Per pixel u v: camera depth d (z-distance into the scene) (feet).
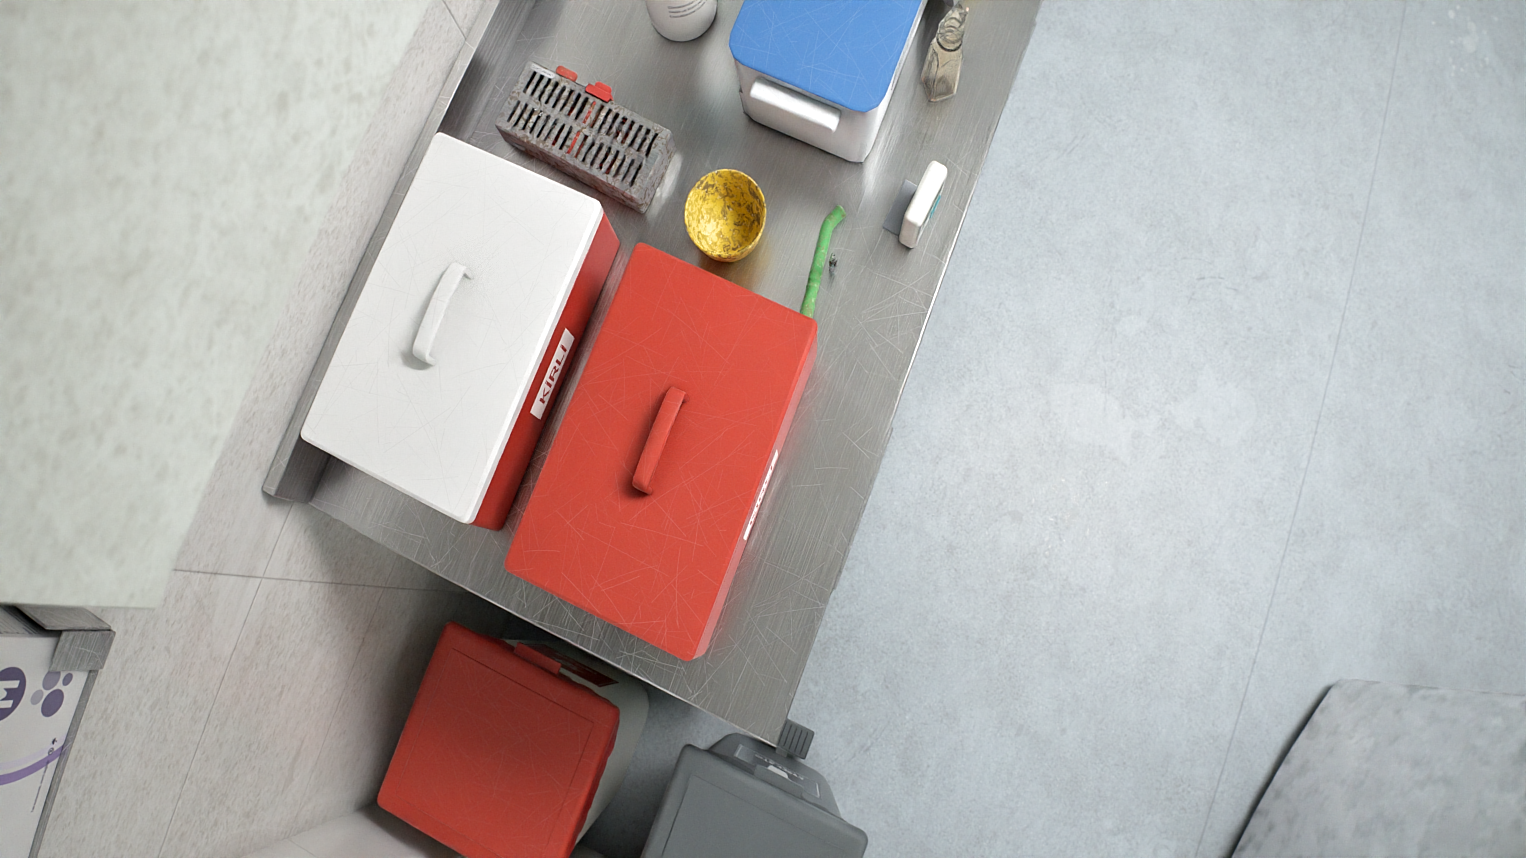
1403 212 6.229
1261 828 5.271
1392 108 6.372
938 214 3.224
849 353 3.148
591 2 3.423
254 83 1.046
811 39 2.902
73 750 2.365
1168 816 5.598
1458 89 6.386
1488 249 6.159
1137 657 5.776
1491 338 6.045
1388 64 6.436
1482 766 3.824
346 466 3.144
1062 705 5.744
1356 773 4.714
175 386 1.091
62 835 2.398
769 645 2.987
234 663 3.071
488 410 2.820
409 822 4.194
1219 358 6.093
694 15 3.240
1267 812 5.310
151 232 0.969
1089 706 5.736
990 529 5.952
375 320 2.886
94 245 0.895
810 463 3.086
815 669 5.839
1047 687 5.766
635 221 3.261
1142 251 6.242
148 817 2.811
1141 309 6.171
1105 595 5.852
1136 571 5.870
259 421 2.794
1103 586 5.862
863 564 5.943
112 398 0.991
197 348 1.108
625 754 5.322
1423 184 6.261
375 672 4.244
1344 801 4.660
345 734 4.134
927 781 5.695
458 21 3.090
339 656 3.838
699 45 3.373
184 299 1.057
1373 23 6.500
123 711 2.547
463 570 3.066
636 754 5.787
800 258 3.214
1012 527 5.949
